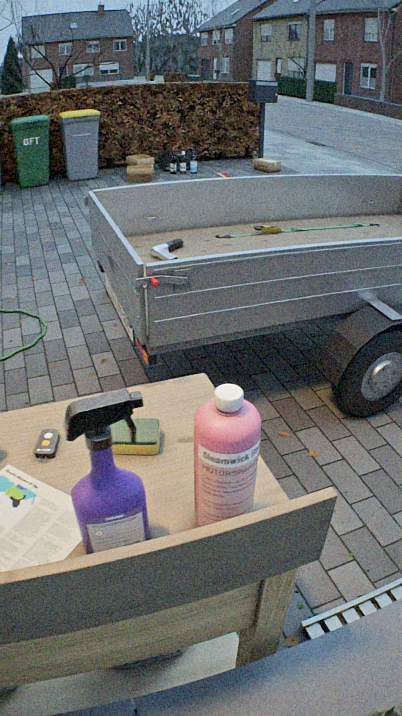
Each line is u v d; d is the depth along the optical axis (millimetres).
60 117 5659
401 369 2169
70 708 998
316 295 1979
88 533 662
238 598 769
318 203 3065
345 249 1913
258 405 2332
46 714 975
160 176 6237
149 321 1776
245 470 651
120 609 624
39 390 2397
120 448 883
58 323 2958
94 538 667
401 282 2112
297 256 1856
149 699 777
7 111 5806
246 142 7205
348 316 2127
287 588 790
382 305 2068
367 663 832
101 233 2304
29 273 3600
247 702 776
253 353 2704
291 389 2438
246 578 687
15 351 2662
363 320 2021
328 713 748
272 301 1919
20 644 648
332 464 2007
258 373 2548
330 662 841
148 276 1687
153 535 743
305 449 2084
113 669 1104
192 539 596
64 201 5290
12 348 2718
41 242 4168
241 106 6903
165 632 754
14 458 871
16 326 2928
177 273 1713
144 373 2535
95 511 639
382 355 2053
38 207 5128
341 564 1593
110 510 646
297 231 2867
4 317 3024
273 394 2403
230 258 1762
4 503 779
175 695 787
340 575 1555
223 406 620
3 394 2361
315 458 2038
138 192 2642
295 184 2943
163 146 6903
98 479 635
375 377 2103
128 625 706
